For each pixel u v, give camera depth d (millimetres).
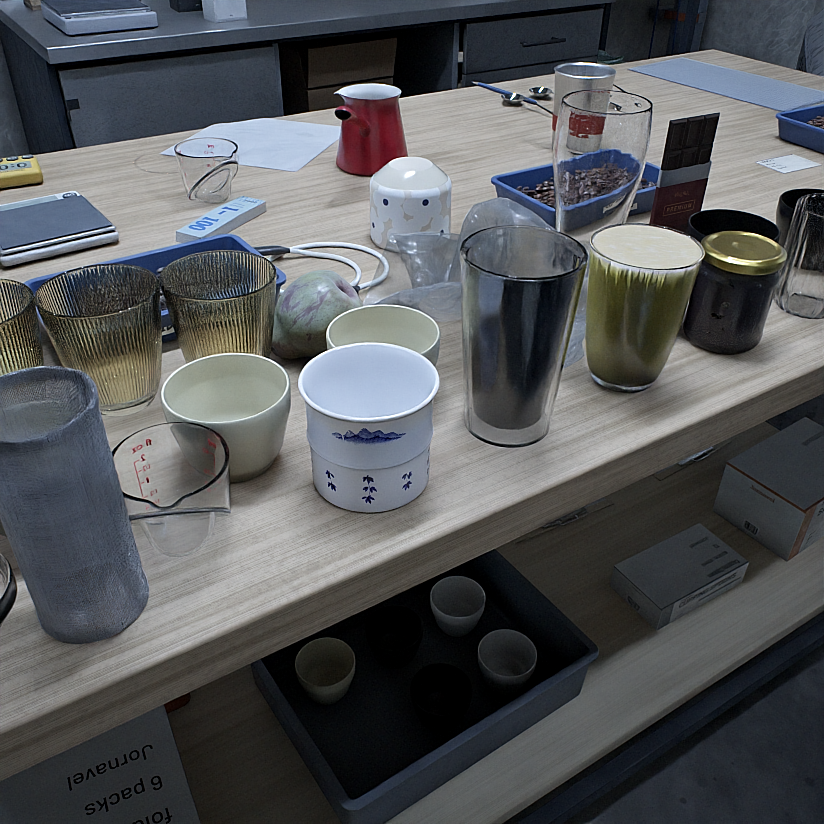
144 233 906
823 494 1395
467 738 1034
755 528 1462
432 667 1165
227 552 512
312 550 515
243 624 469
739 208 991
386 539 524
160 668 450
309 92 2422
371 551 515
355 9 2290
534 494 565
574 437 614
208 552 512
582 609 1337
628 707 1189
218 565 503
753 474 1436
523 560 1424
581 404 649
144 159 1103
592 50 2738
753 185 1056
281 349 677
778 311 780
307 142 1168
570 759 1121
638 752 1158
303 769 1104
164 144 1156
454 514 544
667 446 630
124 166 1080
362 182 1044
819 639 1329
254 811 1056
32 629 461
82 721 438
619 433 619
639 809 1357
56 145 2122
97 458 405
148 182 1033
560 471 581
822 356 714
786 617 1329
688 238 627
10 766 426
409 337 654
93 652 449
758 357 711
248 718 1165
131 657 447
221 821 1044
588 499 606
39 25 2053
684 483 1598
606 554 1439
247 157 1112
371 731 1145
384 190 842
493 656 1229
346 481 529
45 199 941
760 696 1538
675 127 774
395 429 505
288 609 484
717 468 1637
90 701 434
